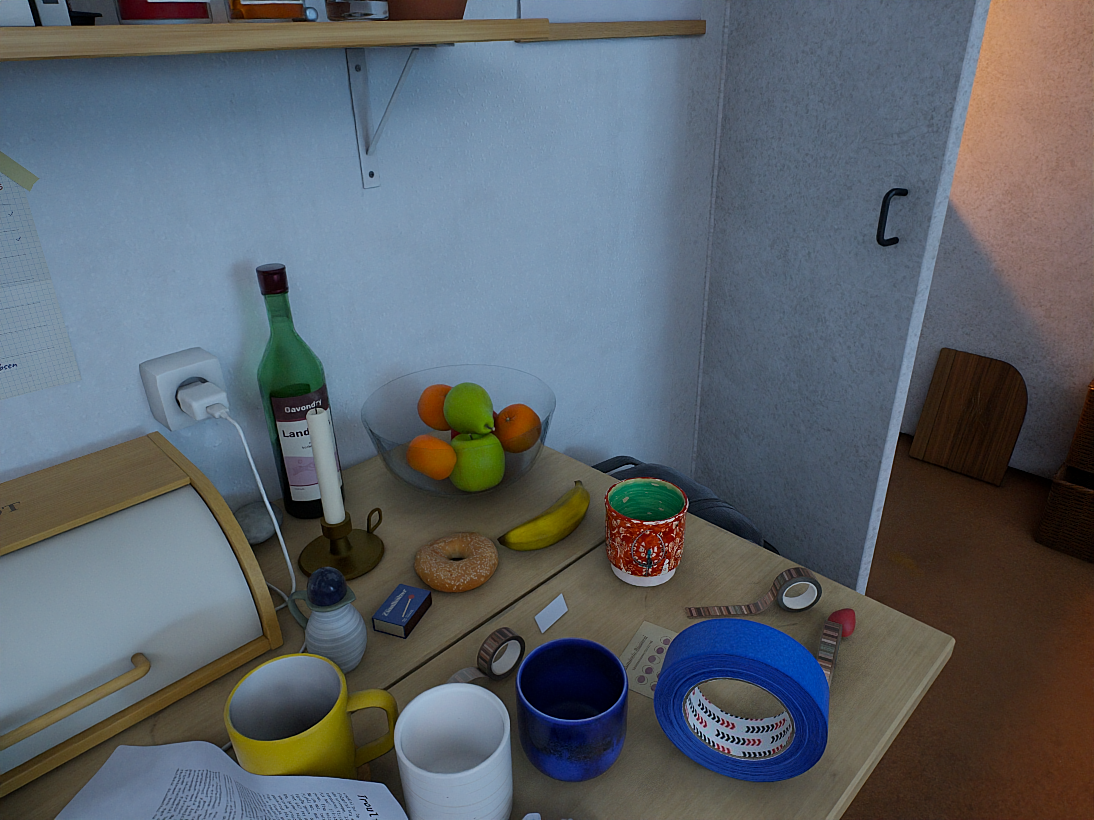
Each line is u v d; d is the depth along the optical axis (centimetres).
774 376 138.6
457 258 107.0
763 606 74.6
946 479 230.9
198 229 80.7
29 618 59.8
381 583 80.1
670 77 128.0
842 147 112.1
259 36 60.2
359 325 98.8
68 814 56.3
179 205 78.6
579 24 108.1
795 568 73.8
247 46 59.7
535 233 116.5
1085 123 191.3
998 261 215.8
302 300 91.9
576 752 55.5
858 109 107.8
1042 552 198.4
